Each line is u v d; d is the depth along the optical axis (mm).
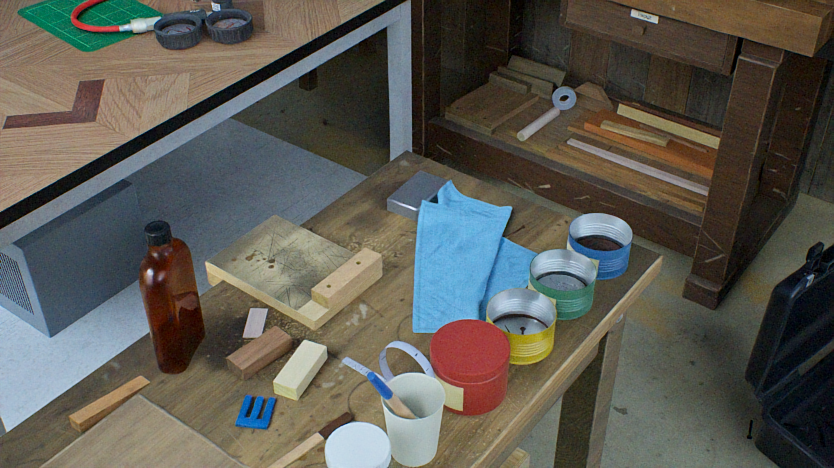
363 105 3439
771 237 2825
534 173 2788
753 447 2209
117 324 2202
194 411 1240
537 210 1580
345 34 2139
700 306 2589
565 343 1335
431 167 1682
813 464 2026
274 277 1421
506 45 3177
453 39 3557
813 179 2951
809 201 2966
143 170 2698
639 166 2738
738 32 2136
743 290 2640
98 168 1706
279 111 3409
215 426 1220
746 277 2682
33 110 1827
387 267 1467
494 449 1201
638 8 2258
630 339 2490
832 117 2816
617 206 2660
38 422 1226
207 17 2047
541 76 3114
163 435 561
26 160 1691
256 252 1468
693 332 2510
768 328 1976
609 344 1539
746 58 2189
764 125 2265
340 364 1305
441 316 1377
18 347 2144
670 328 2522
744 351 2454
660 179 2710
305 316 1355
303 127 3323
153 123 1787
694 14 2179
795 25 2050
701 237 2508
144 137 1767
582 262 1407
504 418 1228
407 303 1402
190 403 1251
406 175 1662
